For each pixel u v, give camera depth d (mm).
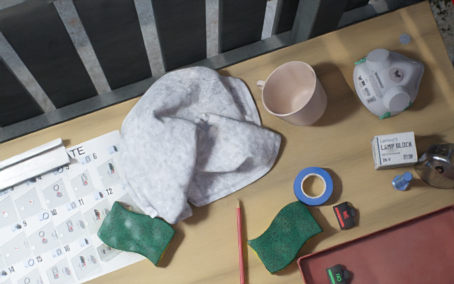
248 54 2692
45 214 2065
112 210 2040
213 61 2689
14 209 2066
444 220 2067
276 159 2082
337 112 2094
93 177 2074
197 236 2064
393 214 2072
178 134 2002
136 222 2039
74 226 2063
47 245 2058
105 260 2056
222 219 2068
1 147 2080
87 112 2673
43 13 1959
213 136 2052
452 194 2078
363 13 2707
